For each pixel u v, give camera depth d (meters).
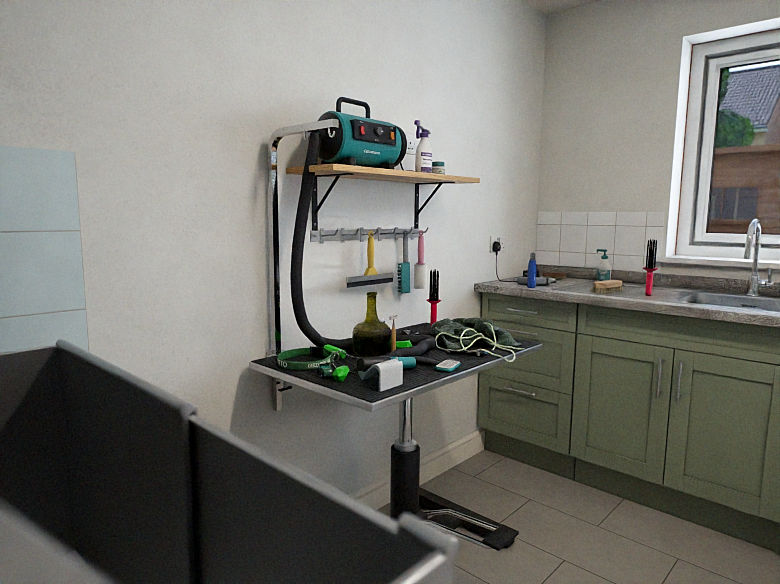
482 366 1.699
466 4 2.418
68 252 1.341
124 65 1.399
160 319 1.536
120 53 1.389
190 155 1.552
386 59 2.088
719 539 2.097
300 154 1.835
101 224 1.397
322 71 1.868
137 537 0.986
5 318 1.258
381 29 2.052
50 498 1.226
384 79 2.091
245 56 1.648
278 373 1.608
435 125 2.344
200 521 0.839
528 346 1.936
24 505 1.189
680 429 2.141
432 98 2.312
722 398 2.036
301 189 1.723
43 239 1.298
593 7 2.768
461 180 2.122
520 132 2.866
